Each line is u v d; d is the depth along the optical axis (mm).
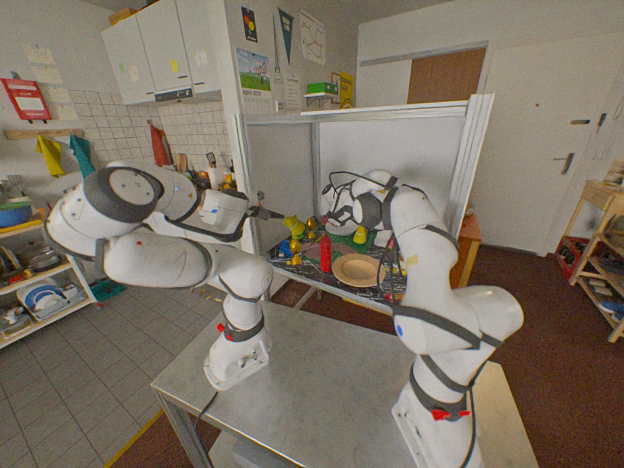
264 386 674
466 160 586
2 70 1618
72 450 1117
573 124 2023
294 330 854
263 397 646
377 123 1264
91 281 2275
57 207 376
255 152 1076
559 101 2017
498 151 2351
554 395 1259
